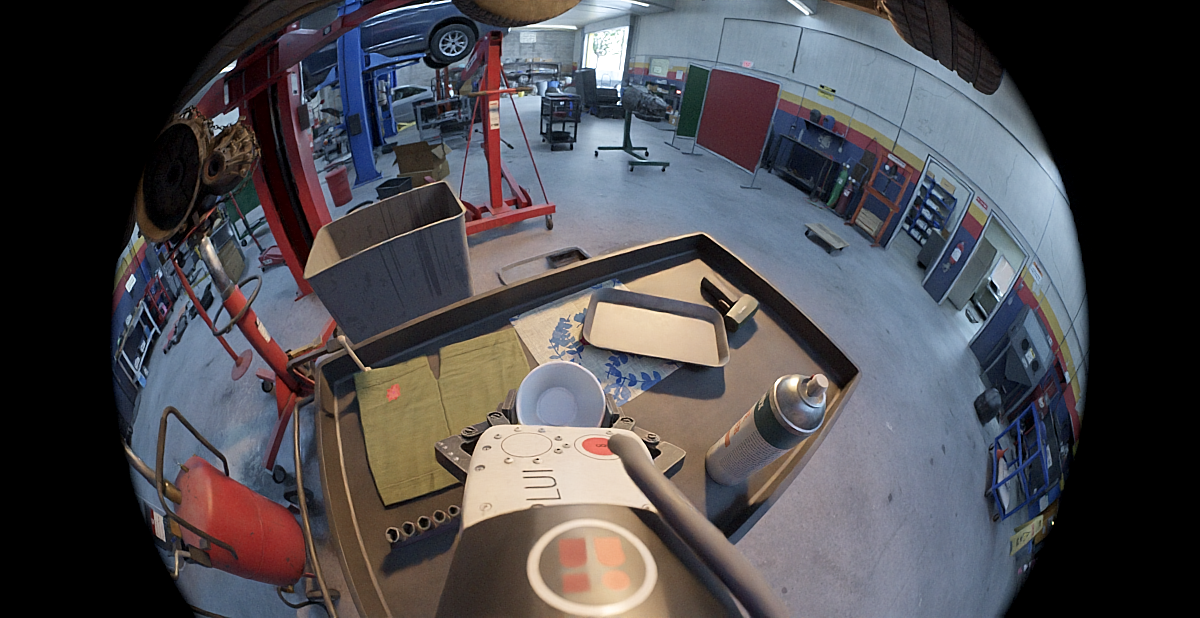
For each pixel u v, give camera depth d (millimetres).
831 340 492
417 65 8553
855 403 1478
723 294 570
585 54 10208
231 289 546
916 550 776
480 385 417
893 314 2255
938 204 4204
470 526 58
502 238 2201
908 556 770
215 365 1044
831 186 4241
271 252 1795
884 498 1050
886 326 2082
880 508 1015
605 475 133
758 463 287
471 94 1231
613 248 2197
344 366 381
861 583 758
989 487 832
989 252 1917
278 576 376
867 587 732
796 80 3713
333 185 2437
